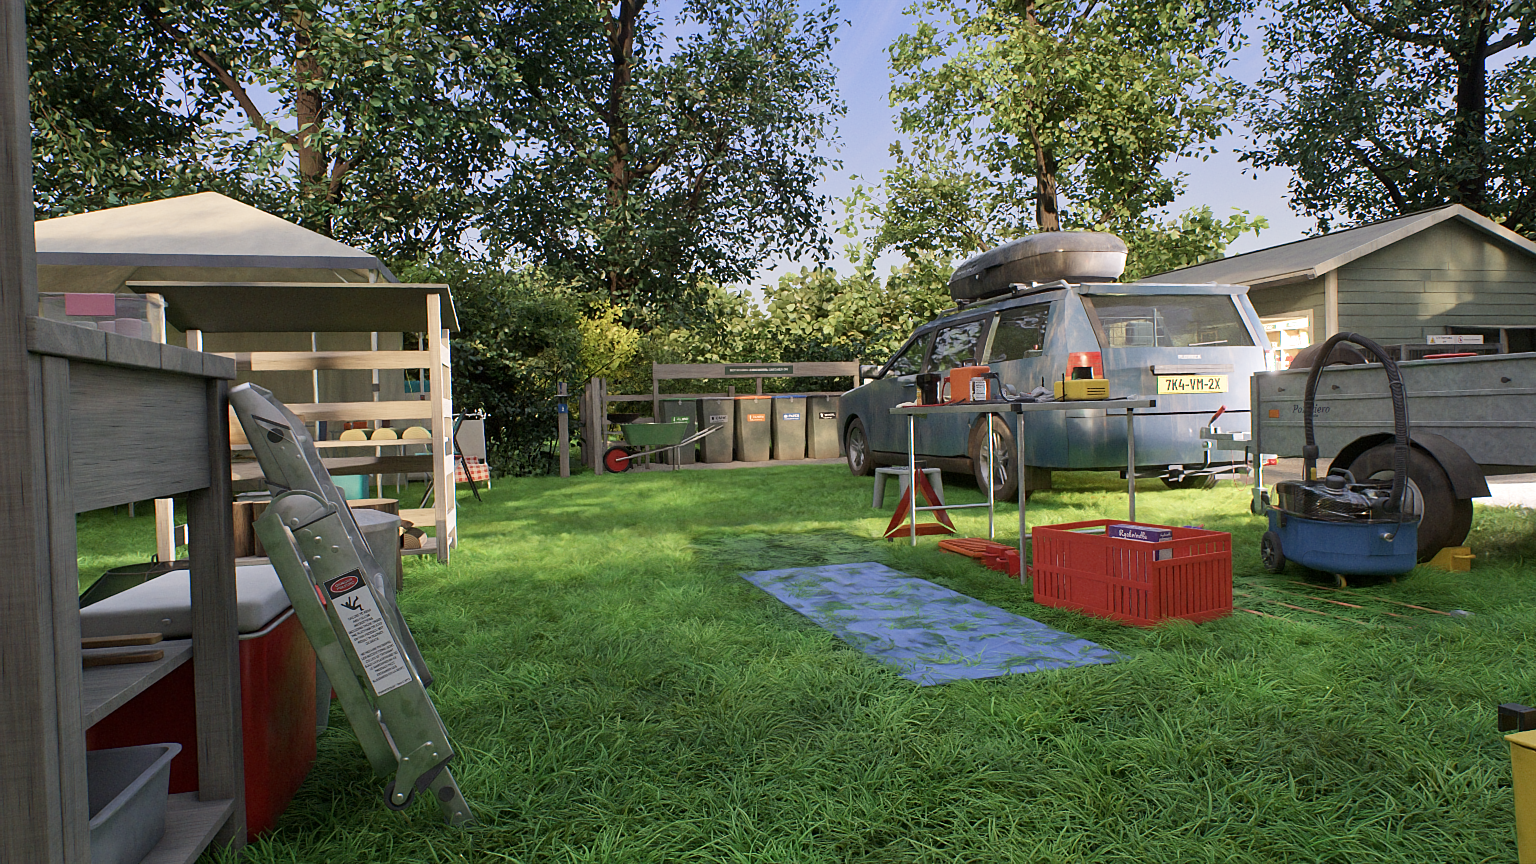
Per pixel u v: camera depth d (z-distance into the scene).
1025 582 3.325
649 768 1.731
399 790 1.411
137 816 1.152
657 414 13.521
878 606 3.121
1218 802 1.486
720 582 3.446
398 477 8.669
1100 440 5.504
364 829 1.402
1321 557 3.193
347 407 4.536
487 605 3.125
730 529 5.169
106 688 1.139
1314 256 10.879
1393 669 2.119
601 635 2.695
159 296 3.898
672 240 15.517
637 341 14.512
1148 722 1.870
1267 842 1.301
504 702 2.113
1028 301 6.162
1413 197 17.634
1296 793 1.531
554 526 5.615
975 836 1.376
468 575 3.812
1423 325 10.770
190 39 12.787
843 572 3.776
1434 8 16.065
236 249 6.395
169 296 3.953
